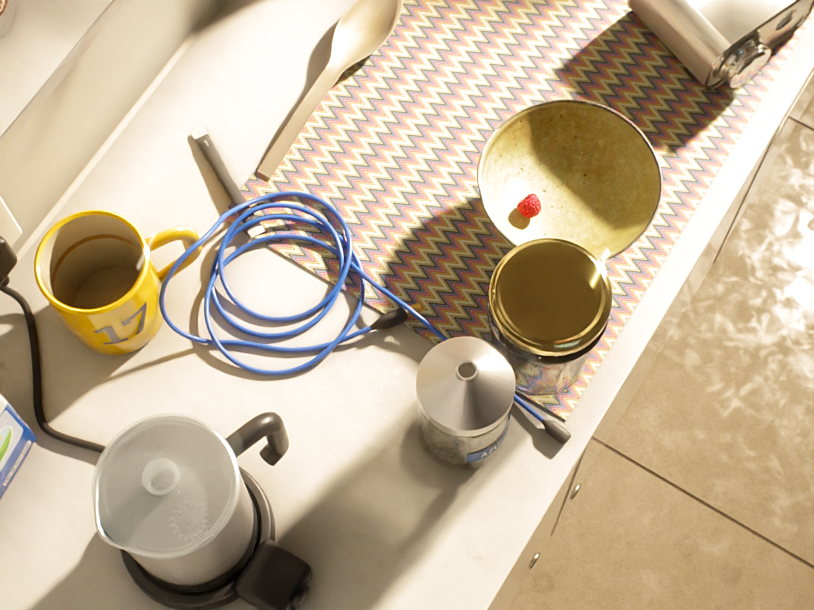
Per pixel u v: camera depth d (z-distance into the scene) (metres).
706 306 2.032
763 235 2.072
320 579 1.012
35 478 1.041
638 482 1.938
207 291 1.085
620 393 1.522
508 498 1.032
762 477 1.939
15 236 1.068
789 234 2.072
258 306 1.089
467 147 1.136
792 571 1.891
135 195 1.125
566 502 1.719
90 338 1.034
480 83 1.158
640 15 1.157
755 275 2.049
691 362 2.001
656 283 1.093
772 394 1.982
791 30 1.170
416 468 1.041
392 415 1.056
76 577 1.014
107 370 1.072
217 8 1.188
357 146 1.138
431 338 1.077
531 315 0.960
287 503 1.032
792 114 1.755
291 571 0.984
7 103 0.997
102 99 1.099
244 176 1.131
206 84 1.162
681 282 1.093
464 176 1.127
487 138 1.139
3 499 1.036
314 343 1.078
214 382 1.067
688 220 1.112
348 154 1.135
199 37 1.178
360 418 1.056
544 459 1.042
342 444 1.048
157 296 1.041
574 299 0.964
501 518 1.027
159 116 1.151
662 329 1.624
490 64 1.164
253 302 1.091
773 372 1.994
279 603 0.976
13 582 1.013
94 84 1.075
